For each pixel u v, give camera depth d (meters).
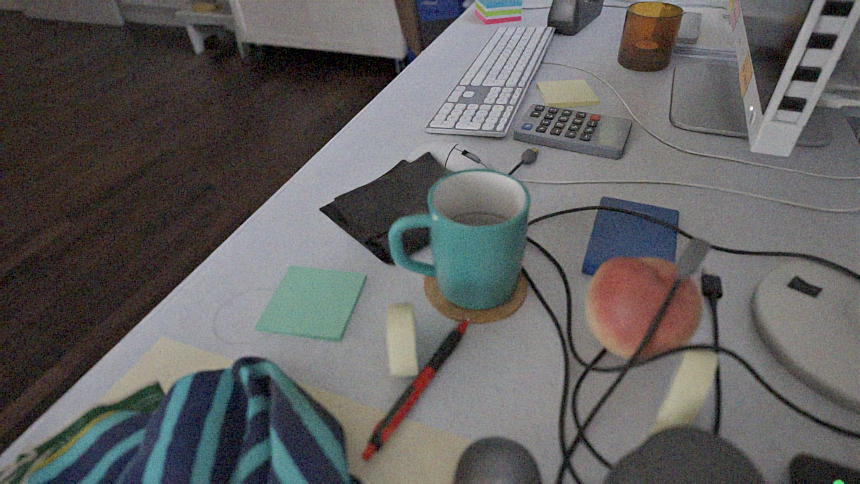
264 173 2.033
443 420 0.356
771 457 0.327
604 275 0.364
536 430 0.348
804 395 0.360
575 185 0.570
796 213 0.517
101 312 1.482
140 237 1.747
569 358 0.392
